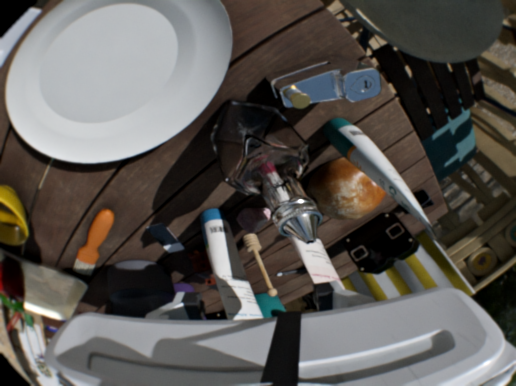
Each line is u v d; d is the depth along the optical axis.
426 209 0.538
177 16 0.141
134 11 0.124
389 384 0.059
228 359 0.083
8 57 0.076
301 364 0.080
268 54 0.203
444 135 0.963
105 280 0.388
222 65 0.182
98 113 0.184
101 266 0.362
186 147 0.254
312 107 0.263
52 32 0.093
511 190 1.155
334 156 0.328
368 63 0.235
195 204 0.319
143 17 0.132
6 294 0.207
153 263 0.377
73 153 0.190
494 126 1.017
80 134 0.186
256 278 0.532
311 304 3.621
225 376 0.074
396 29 0.296
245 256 0.449
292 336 0.091
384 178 0.209
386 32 0.279
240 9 0.160
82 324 0.091
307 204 0.161
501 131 0.991
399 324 0.096
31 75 0.114
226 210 0.344
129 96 0.185
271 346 0.083
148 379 0.065
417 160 0.388
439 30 0.319
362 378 0.068
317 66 0.209
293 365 0.068
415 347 0.080
